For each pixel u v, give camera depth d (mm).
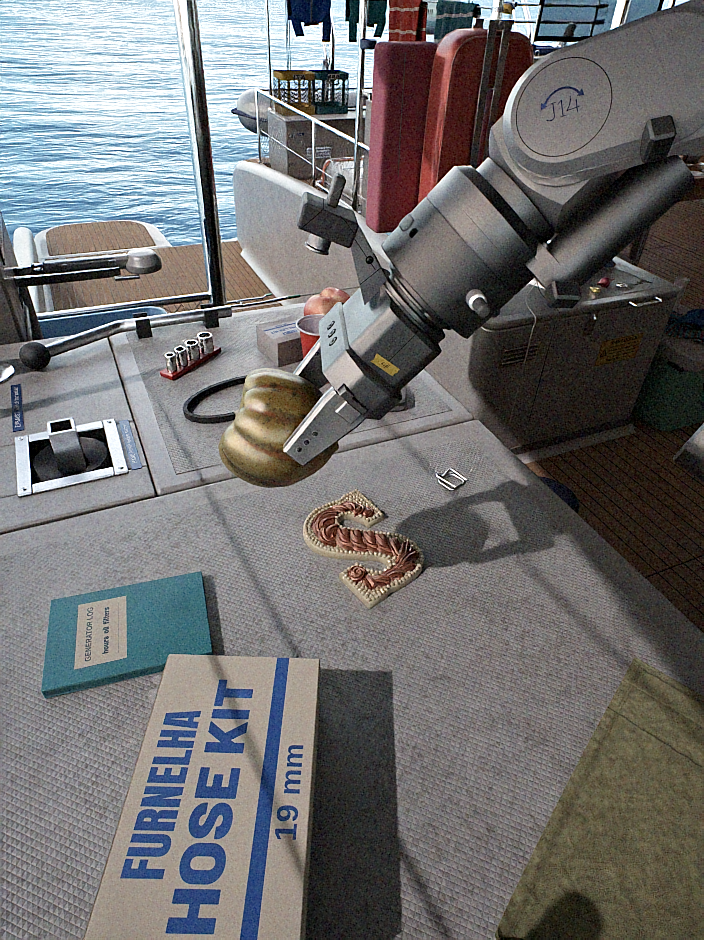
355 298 448
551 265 374
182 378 982
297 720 445
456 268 374
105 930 347
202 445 846
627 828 482
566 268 372
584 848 469
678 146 318
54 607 609
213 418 882
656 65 309
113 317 1854
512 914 435
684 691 577
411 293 396
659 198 352
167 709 448
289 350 1015
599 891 448
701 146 323
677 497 2277
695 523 2171
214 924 350
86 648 574
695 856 469
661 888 452
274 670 476
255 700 456
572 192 350
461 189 368
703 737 543
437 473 805
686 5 308
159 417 895
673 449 2514
